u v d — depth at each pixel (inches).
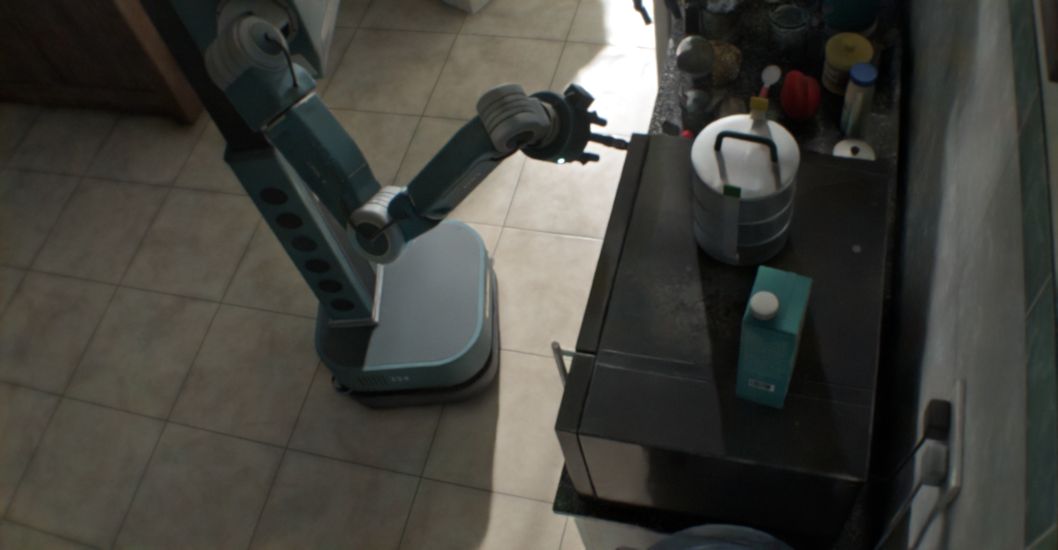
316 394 97.16
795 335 36.70
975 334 34.87
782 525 48.76
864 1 67.10
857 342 44.37
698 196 44.51
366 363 86.65
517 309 99.98
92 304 107.17
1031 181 29.22
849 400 42.83
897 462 49.36
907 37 71.92
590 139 51.39
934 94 53.80
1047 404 24.36
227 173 115.75
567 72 118.04
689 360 44.91
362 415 95.25
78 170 119.81
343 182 52.19
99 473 94.84
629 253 48.57
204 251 109.35
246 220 111.13
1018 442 26.65
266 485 92.15
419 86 119.79
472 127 47.41
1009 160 32.70
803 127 66.50
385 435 93.76
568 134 49.06
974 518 30.45
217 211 112.51
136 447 96.07
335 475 91.97
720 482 44.96
